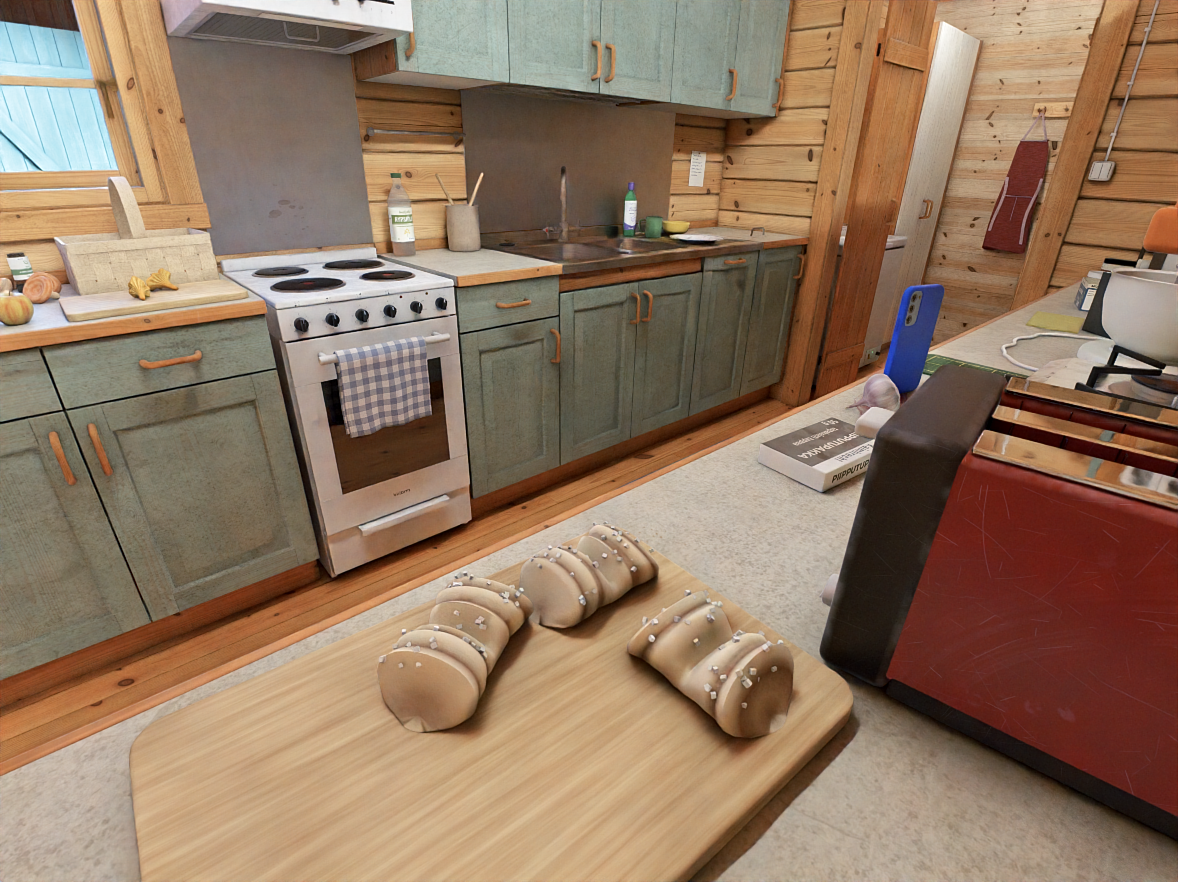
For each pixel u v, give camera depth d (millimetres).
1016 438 297
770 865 275
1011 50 3506
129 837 278
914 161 3508
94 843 275
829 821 295
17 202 1432
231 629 1626
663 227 2819
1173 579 246
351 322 1540
